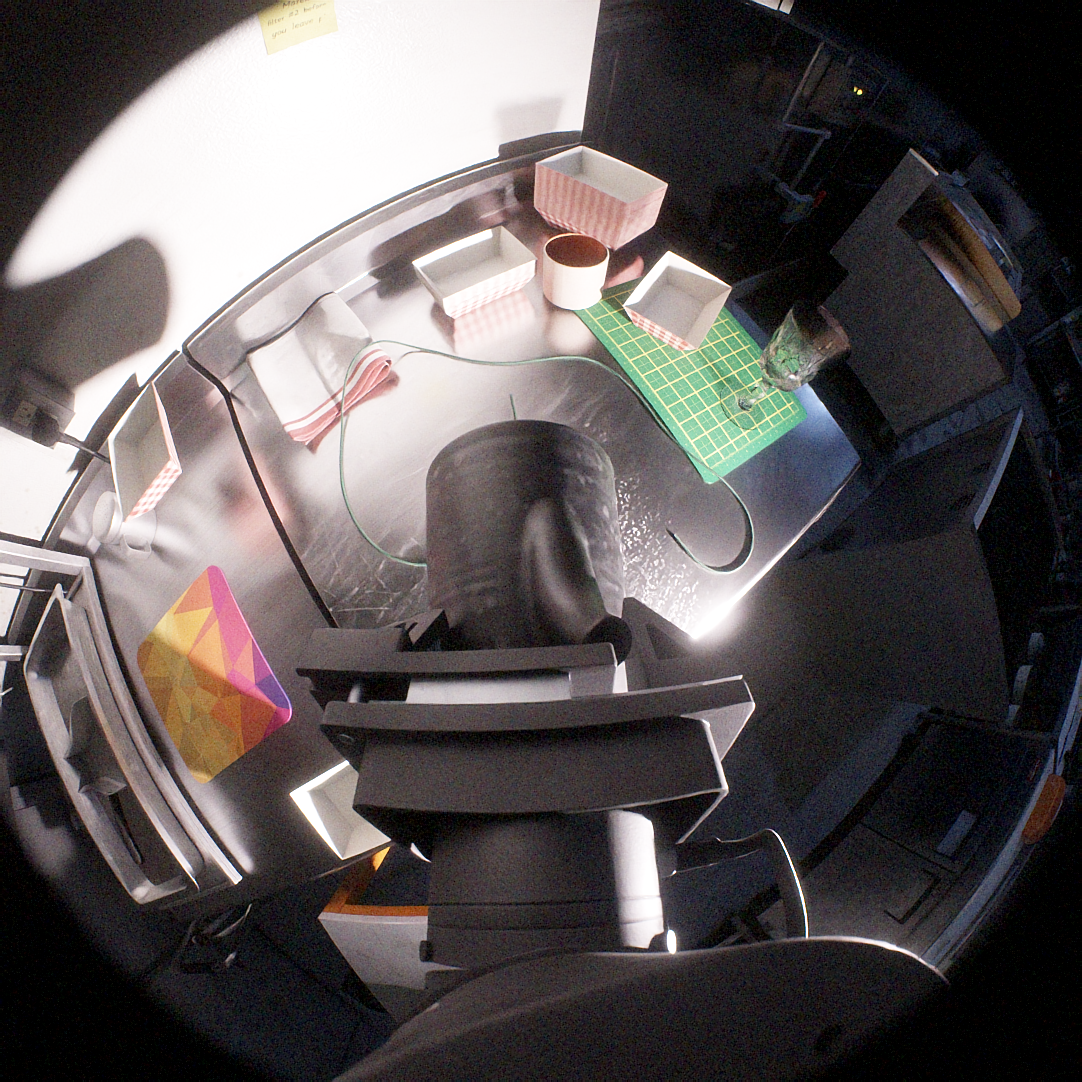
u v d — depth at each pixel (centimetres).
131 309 24.2
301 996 79.1
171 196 17.1
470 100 28.9
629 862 6.5
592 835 6.7
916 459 128.1
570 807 6.9
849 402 151.9
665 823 10.9
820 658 132.4
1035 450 62.2
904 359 106.6
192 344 34.9
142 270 21.6
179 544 40.8
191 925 45.7
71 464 29.4
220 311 36.3
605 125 41.6
